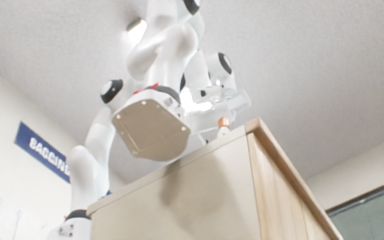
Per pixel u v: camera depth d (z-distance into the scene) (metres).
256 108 3.759
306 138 4.073
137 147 1.147
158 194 1.159
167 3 1.436
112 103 1.838
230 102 1.863
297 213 1.185
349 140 4.127
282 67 3.445
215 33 3.187
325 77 3.538
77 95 3.552
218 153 1.102
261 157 1.055
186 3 1.548
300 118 3.874
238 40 3.241
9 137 3.208
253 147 1.043
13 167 3.139
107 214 1.246
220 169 1.070
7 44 3.148
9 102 3.335
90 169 1.683
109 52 3.261
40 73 3.365
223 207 1.005
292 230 1.075
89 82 3.460
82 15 3.017
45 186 3.368
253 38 3.233
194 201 1.069
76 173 1.661
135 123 1.085
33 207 3.175
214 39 3.225
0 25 3.026
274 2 3.017
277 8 3.053
